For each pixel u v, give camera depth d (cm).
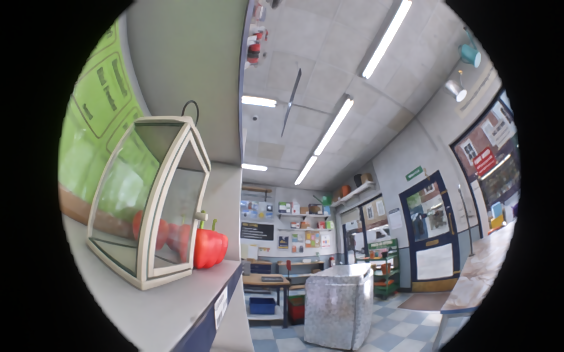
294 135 265.4
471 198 73.8
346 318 74.6
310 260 352.8
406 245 179.3
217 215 38.7
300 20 92.0
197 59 16.7
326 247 399.2
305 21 92.9
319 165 356.9
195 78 20.2
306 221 432.1
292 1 69.7
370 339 56.0
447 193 120.4
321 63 142.1
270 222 403.5
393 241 209.0
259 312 128.7
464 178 90.4
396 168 242.0
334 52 126.0
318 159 333.9
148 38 7.8
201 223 19.8
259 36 62.8
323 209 439.1
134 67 11.3
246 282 136.6
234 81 22.5
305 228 400.0
